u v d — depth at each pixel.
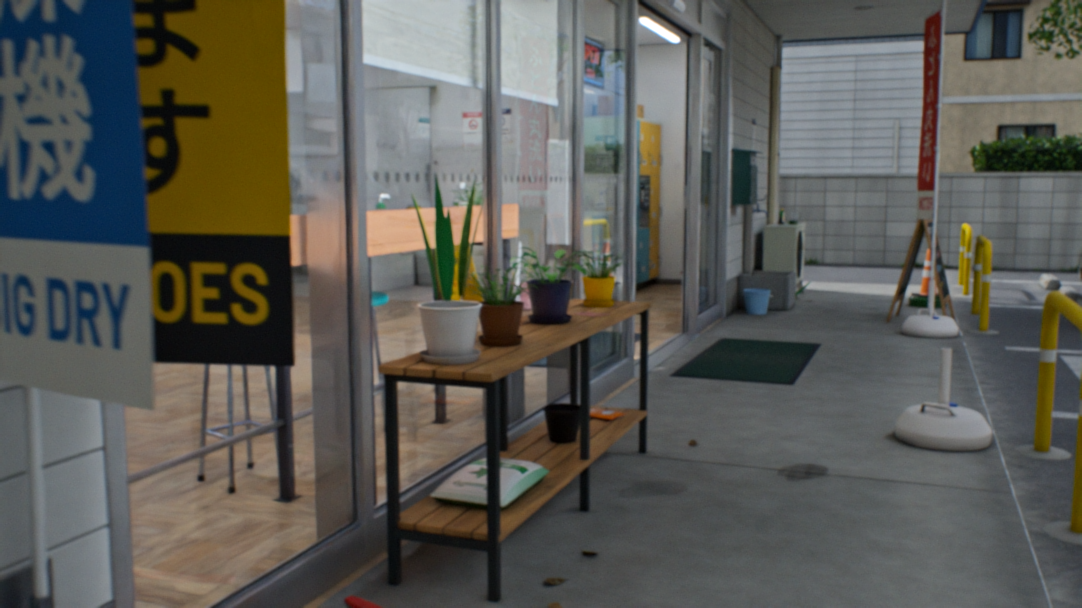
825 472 3.693
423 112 10.606
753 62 8.826
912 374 5.594
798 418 4.547
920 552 2.887
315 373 2.796
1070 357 6.140
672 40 9.726
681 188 10.504
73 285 1.305
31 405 1.593
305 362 5.995
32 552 1.623
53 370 1.344
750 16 8.564
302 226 2.781
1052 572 2.742
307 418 4.557
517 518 2.666
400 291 9.981
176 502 3.351
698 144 6.926
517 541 2.983
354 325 2.731
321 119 2.693
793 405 4.814
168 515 3.219
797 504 3.324
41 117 1.306
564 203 4.489
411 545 2.951
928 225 7.622
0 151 1.360
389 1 2.992
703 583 2.667
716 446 4.063
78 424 1.758
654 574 2.729
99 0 1.213
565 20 4.412
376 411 4.698
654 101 10.500
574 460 3.226
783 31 9.789
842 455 3.924
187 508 3.289
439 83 8.817
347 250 2.705
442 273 2.564
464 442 4.131
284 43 1.476
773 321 7.767
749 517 3.195
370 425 2.796
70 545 1.752
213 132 1.513
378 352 4.251
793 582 2.672
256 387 5.256
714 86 7.774
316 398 2.805
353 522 2.795
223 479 3.613
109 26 1.209
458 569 2.766
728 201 7.914
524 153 8.601
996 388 5.220
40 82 1.300
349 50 2.637
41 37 1.288
